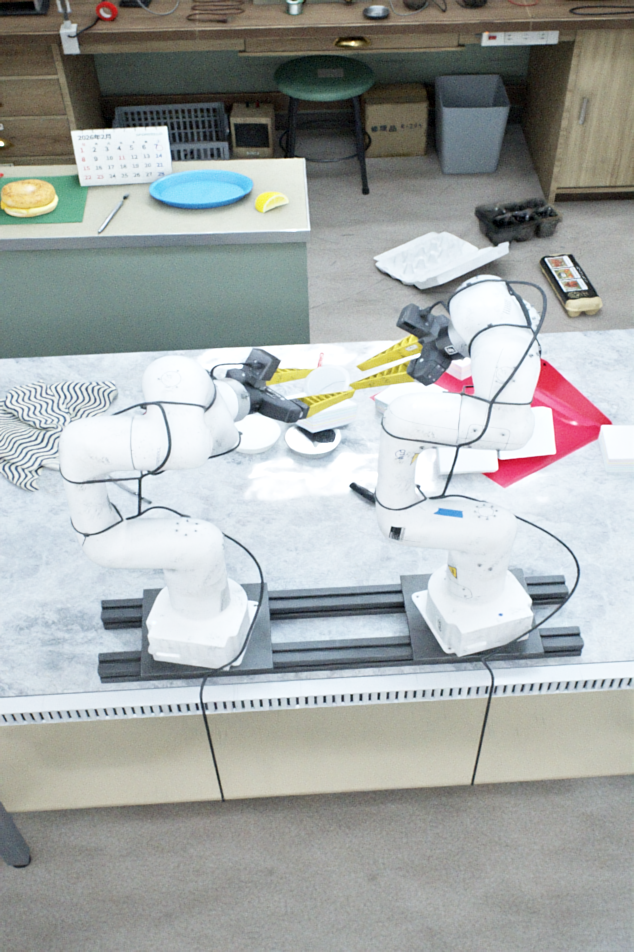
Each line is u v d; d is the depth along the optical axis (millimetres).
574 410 2220
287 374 1891
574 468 2115
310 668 1804
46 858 2415
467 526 1614
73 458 1478
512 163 4255
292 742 2348
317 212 4047
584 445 2154
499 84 4134
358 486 2066
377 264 3790
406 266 3742
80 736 2362
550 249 3883
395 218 4018
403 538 1630
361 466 2123
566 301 3595
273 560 1971
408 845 2428
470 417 1490
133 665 1780
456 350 1723
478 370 1475
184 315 2651
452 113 3985
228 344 2731
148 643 1801
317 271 3811
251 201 2525
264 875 2385
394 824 2461
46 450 2136
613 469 2101
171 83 4256
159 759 2324
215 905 2343
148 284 2572
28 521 2038
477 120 4013
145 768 2311
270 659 1778
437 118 4165
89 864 2405
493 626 1734
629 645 1844
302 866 2398
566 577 1940
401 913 2328
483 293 1574
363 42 3521
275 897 2353
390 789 2517
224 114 4236
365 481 2097
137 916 2329
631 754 2322
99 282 2561
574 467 2116
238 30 3441
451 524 1615
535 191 4126
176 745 2346
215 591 1687
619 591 1919
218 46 3532
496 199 4093
